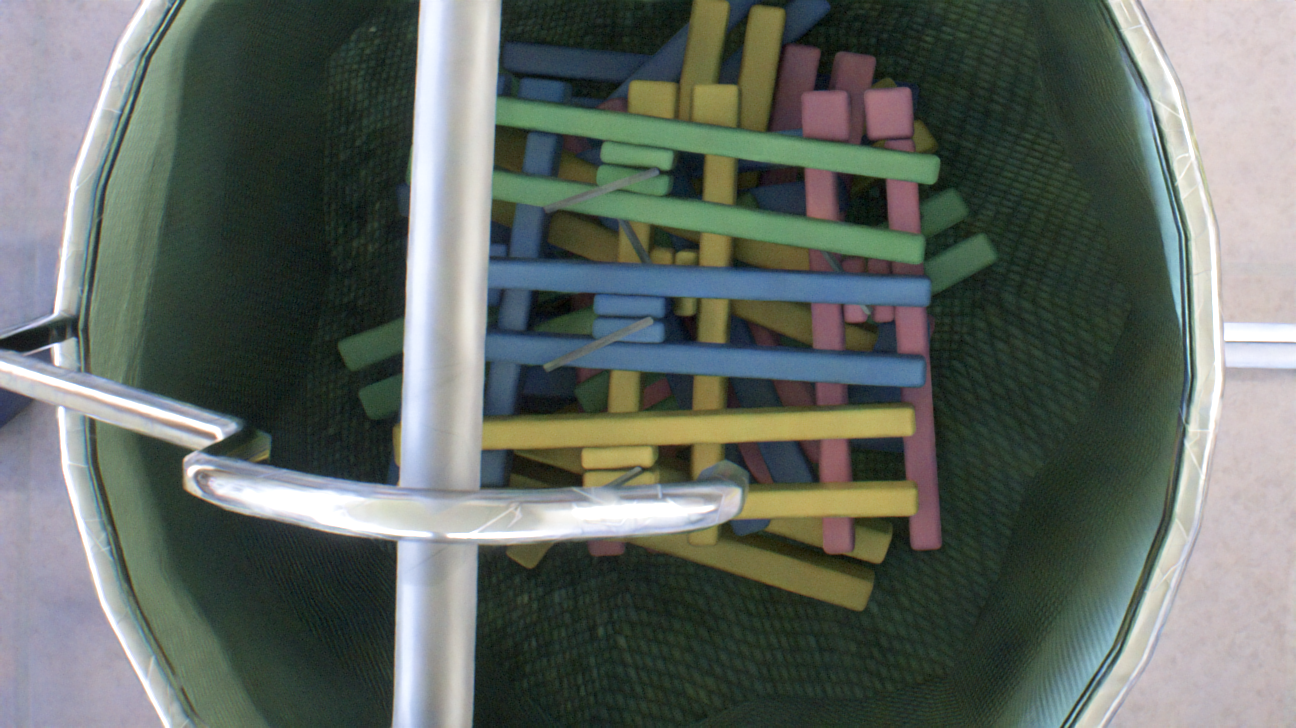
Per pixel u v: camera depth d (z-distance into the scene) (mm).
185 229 428
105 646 1589
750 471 462
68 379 293
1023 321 516
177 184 417
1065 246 512
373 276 511
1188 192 372
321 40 499
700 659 510
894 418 432
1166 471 435
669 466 464
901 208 443
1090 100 479
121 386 285
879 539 462
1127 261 496
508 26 516
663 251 443
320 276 503
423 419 229
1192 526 370
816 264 443
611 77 501
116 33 1601
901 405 436
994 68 513
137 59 371
